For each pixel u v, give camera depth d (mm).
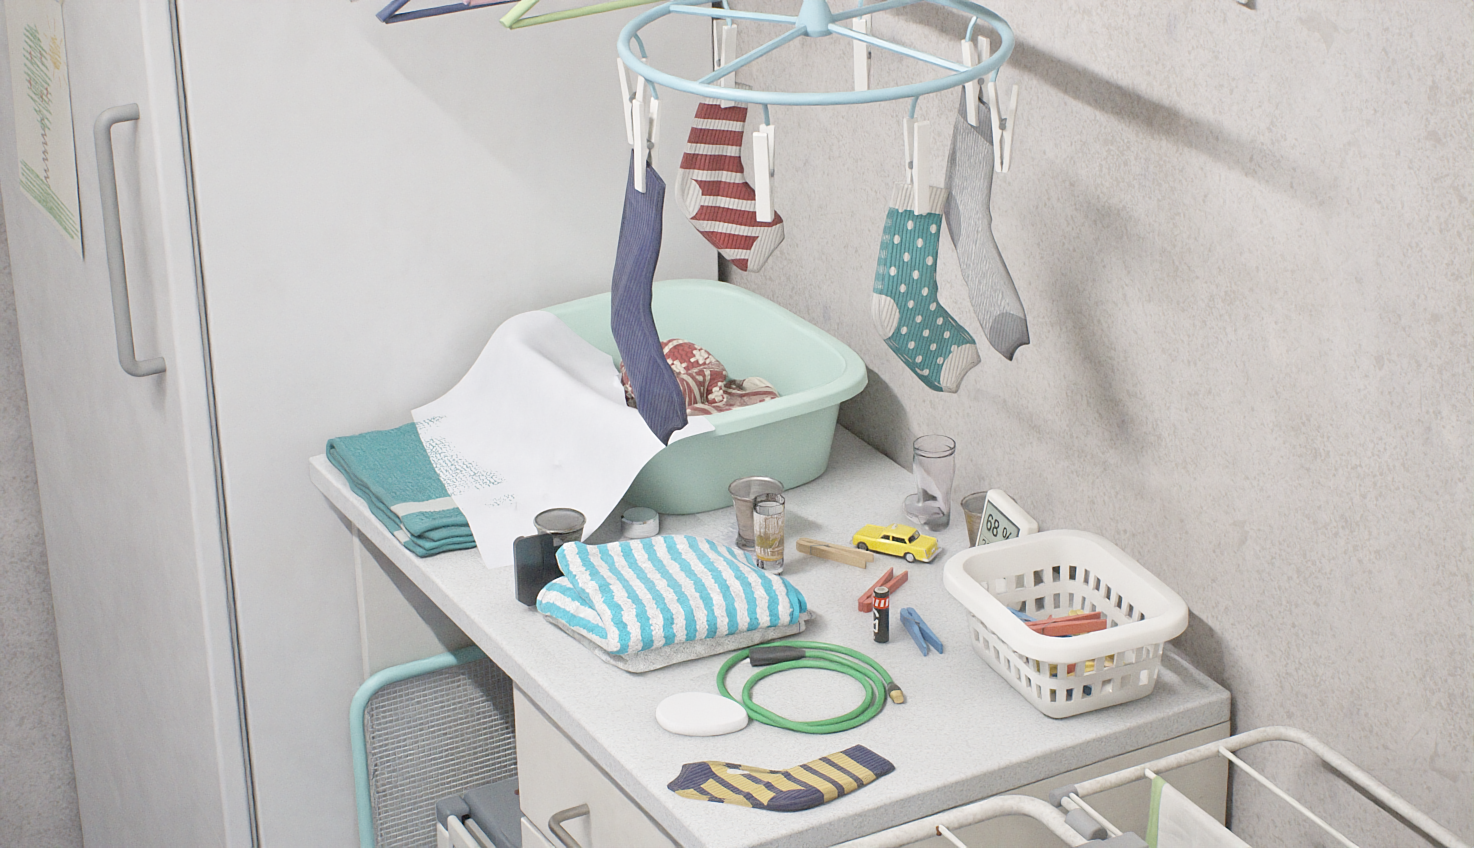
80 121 3042
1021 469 2780
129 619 3303
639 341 2379
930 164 2805
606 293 3088
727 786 2414
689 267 3174
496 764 3228
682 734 2488
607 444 2807
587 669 2594
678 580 2611
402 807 3188
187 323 2913
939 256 2827
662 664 2583
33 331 3404
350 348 3010
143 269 2956
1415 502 2286
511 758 3235
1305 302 2352
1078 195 2599
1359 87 2238
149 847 3449
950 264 2813
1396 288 2251
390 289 3008
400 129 2951
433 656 3131
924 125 2253
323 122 2908
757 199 2265
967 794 2432
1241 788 2576
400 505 2837
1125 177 2531
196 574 3026
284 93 2877
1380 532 2332
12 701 3659
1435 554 2278
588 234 3099
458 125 2981
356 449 2954
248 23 2834
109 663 3426
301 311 2968
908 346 2317
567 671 2592
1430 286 2216
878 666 2577
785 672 2584
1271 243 2374
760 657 2588
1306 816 2501
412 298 3024
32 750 3697
